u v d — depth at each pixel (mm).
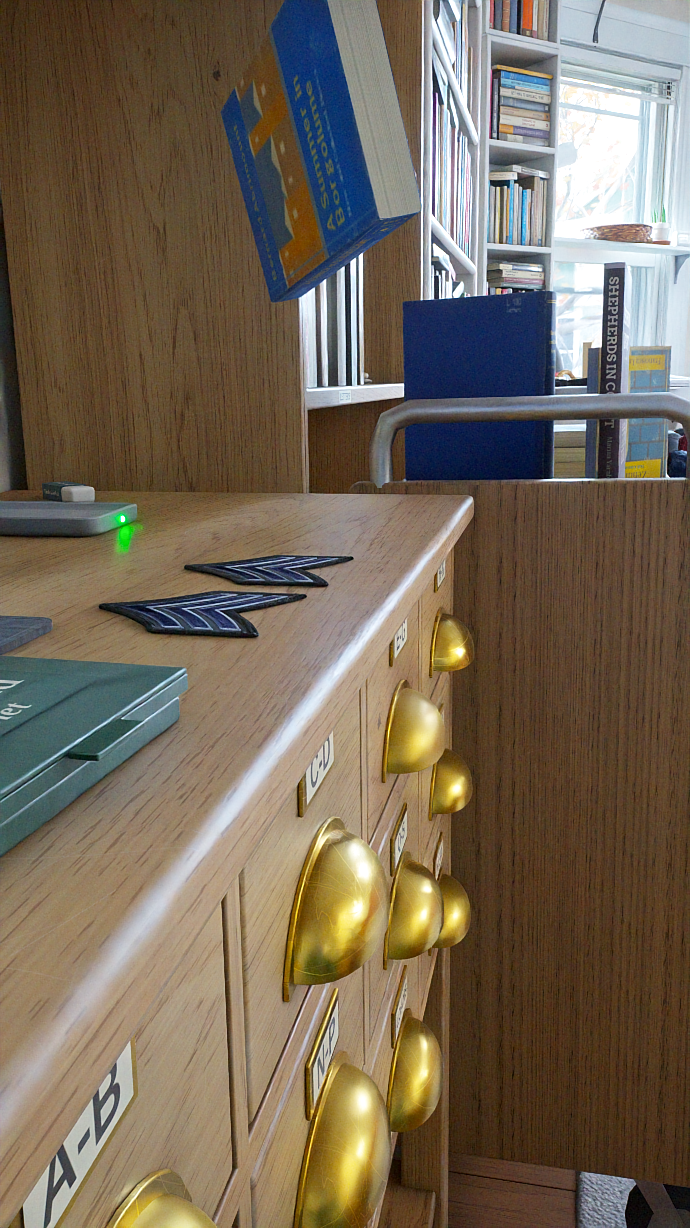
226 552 590
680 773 922
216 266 898
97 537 653
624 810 941
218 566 537
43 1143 152
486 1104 1043
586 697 925
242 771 260
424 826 728
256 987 318
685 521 872
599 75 4475
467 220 2368
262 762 268
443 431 1087
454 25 2005
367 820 504
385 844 558
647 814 937
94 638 396
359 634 399
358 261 1280
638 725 920
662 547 881
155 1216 226
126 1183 224
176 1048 251
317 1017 406
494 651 934
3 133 911
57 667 297
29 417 968
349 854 392
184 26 859
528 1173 1245
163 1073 243
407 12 1532
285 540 631
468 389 1064
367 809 503
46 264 930
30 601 465
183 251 901
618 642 907
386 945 563
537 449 1042
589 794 945
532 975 1000
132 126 886
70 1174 192
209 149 877
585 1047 1004
